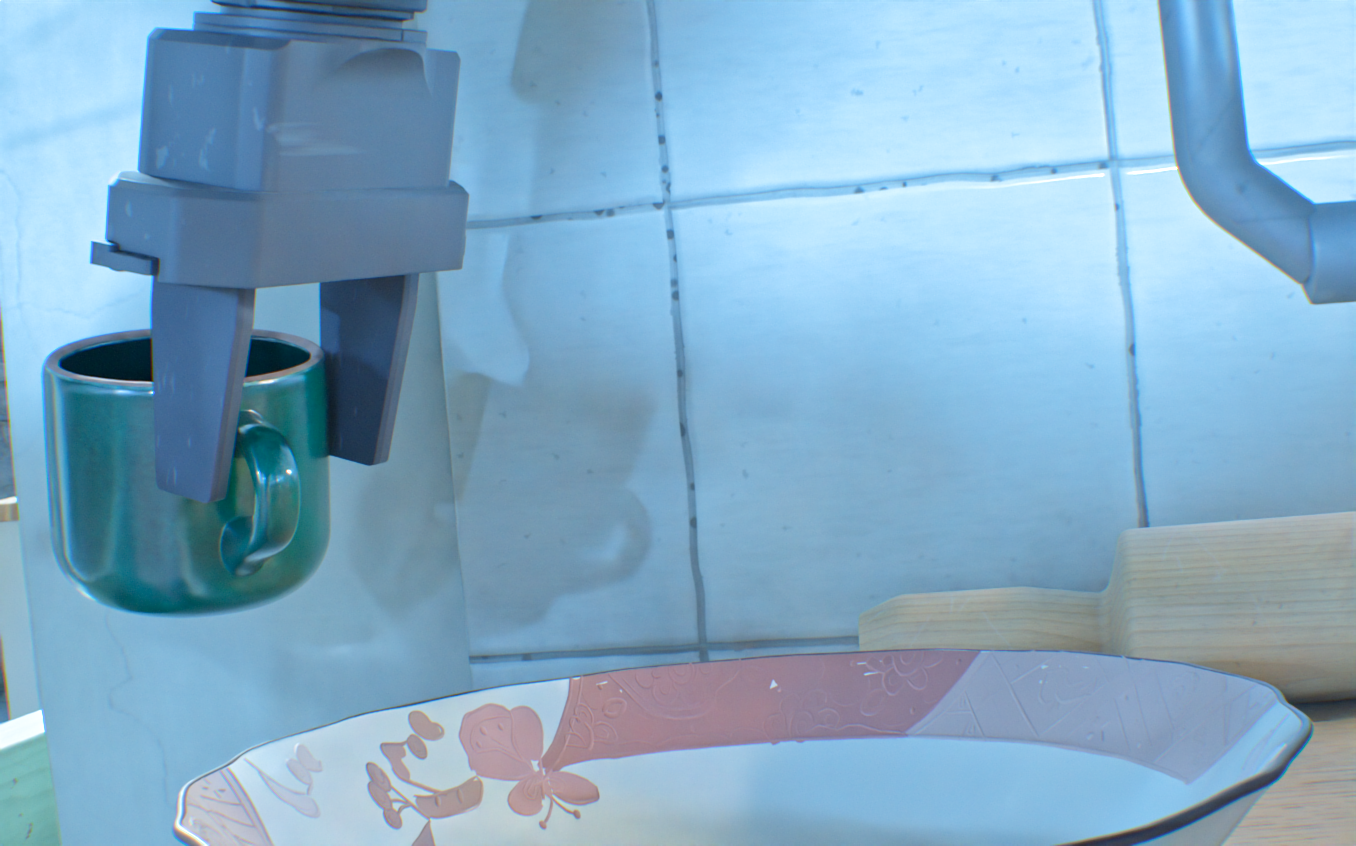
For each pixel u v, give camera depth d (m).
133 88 0.655
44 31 0.661
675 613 0.614
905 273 0.597
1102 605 0.525
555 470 0.620
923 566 0.599
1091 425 0.588
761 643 0.609
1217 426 0.580
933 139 0.593
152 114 0.463
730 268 0.607
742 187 0.605
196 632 0.658
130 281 0.658
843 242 0.600
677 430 0.612
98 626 0.665
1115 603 0.517
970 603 0.532
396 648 0.644
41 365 0.665
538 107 0.616
